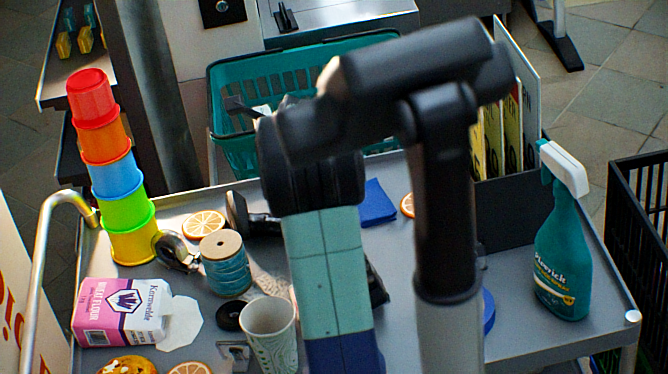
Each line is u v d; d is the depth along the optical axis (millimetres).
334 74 623
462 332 708
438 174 620
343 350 983
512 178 1431
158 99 2369
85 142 1472
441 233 651
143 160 2117
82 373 1416
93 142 1467
